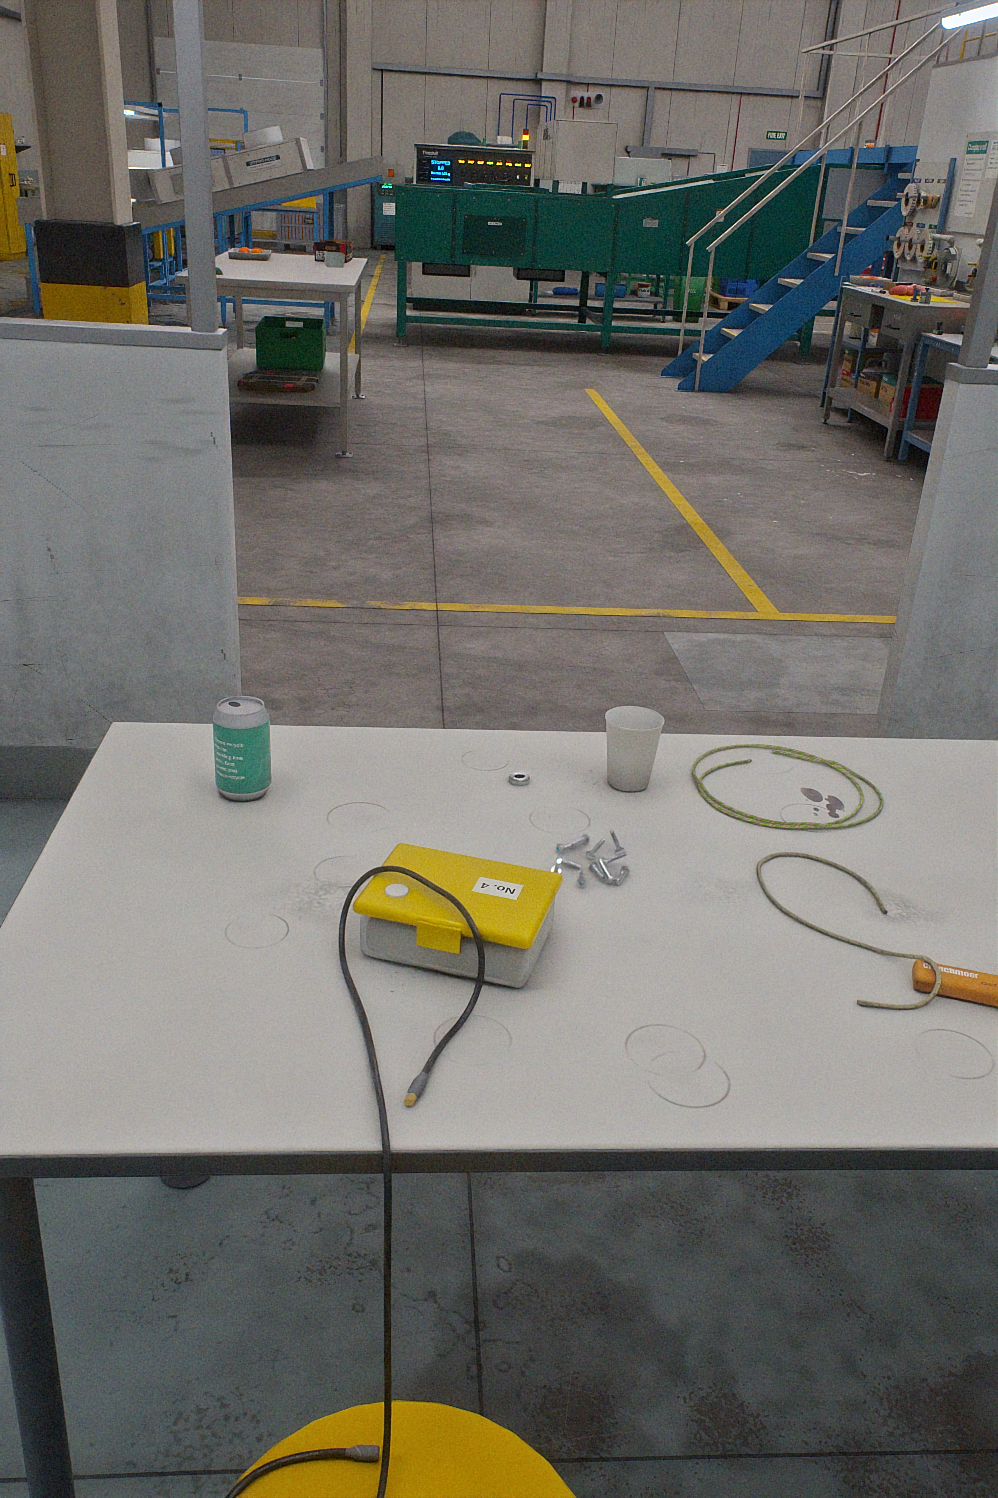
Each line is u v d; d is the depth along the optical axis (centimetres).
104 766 152.4
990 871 140.4
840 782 159.5
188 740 160.5
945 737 307.2
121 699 288.1
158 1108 98.4
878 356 867.9
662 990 116.3
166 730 162.9
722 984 117.7
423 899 116.3
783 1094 103.9
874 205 942.3
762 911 129.9
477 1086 102.7
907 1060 108.9
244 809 144.2
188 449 264.5
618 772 152.6
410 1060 105.2
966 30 906.1
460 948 113.6
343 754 159.1
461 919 113.5
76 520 269.5
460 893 117.6
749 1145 98.3
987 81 746.3
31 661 282.7
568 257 1066.4
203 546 273.8
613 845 141.1
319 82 2242.2
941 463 277.6
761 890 133.8
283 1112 98.7
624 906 129.4
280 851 135.9
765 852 141.6
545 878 121.0
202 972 115.0
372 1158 95.8
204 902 125.8
